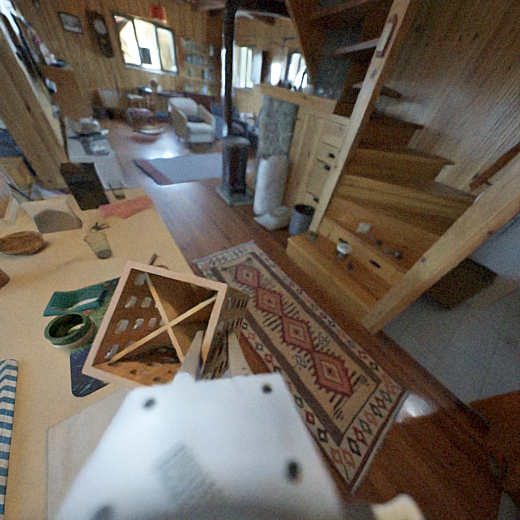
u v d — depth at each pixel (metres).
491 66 1.771
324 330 1.648
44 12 4.149
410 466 1.108
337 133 2.019
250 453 0.075
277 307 1.742
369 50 1.650
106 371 0.190
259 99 5.744
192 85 6.312
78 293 0.588
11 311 0.533
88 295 0.571
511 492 1.077
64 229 0.781
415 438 1.206
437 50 1.995
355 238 1.977
